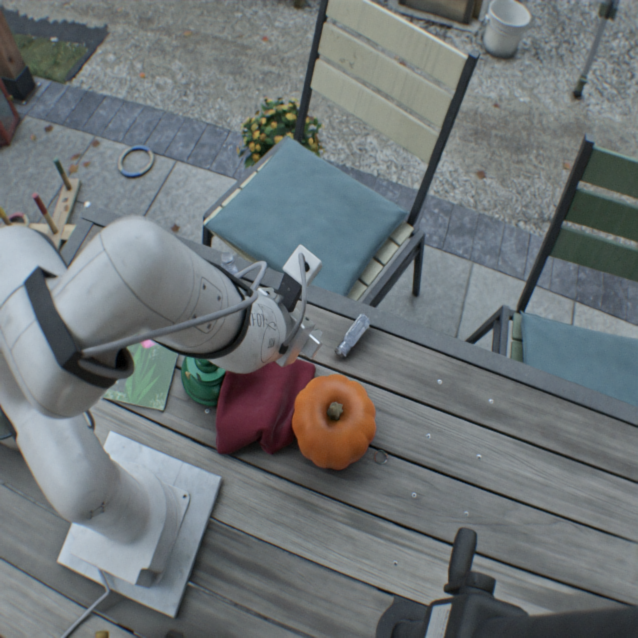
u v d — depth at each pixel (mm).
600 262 1166
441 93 1177
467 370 910
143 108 2174
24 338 376
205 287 450
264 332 595
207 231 1425
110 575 731
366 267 1331
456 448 852
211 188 1994
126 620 718
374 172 2063
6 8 2483
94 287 371
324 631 728
